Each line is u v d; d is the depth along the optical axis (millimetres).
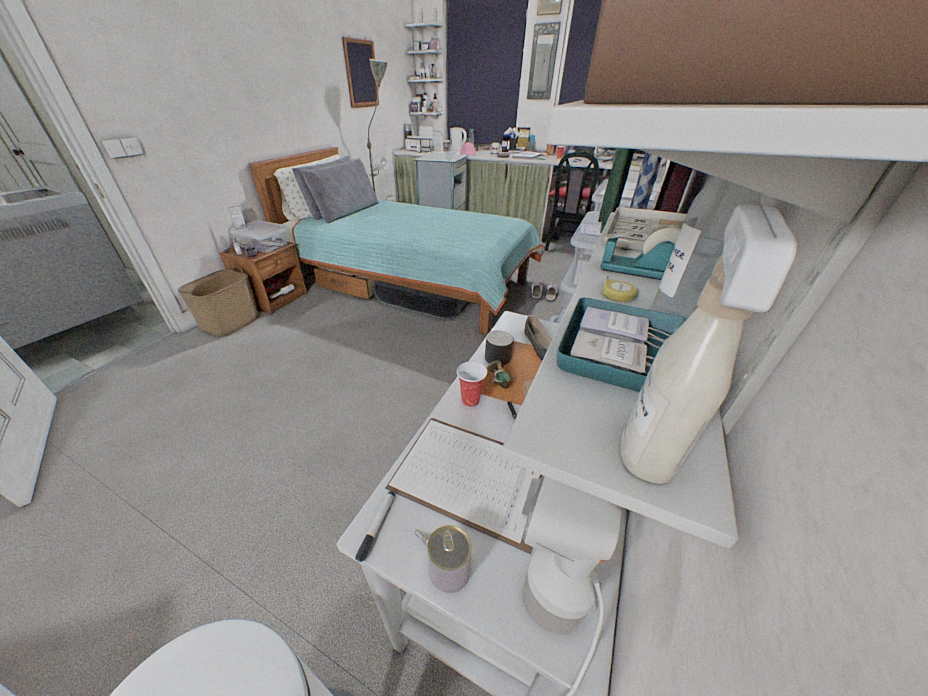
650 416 295
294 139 3084
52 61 1775
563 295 3051
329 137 3410
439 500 761
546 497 447
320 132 3303
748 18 157
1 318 2195
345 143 3607
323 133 3336
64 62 1811
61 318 2423
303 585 1304
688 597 373
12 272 2173
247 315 2718
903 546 173
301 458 1751
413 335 2597
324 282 3125
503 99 4035
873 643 174
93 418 1985
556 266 3534
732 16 159
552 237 4198
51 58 1770
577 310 546
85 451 1804
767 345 340
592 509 435
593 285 648
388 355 2409
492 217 2942
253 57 2607
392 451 1776
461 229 2702
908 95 149
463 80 4119
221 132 2552
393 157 4333
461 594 623
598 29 182
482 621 591
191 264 2612
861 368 233
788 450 283
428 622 1018
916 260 216
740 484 339
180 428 1917
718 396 259
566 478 342
